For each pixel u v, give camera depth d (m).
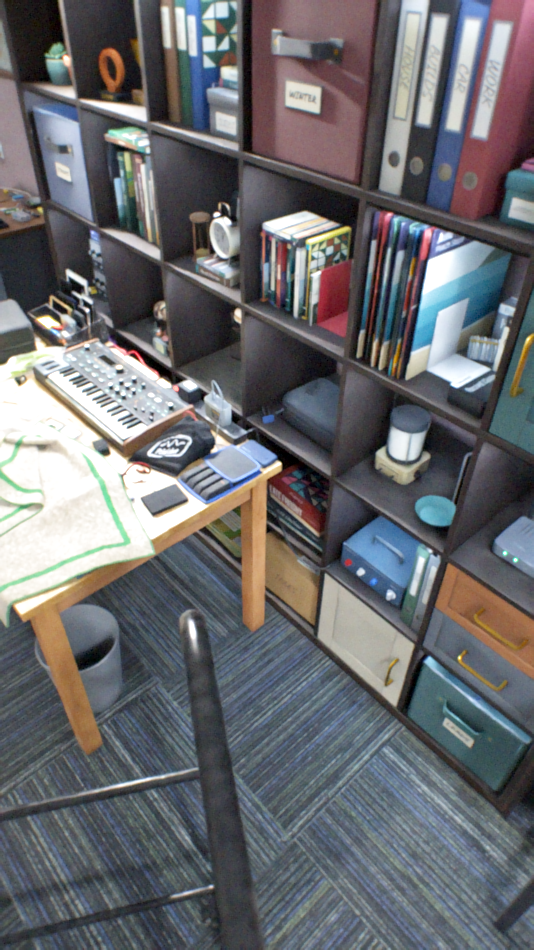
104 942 1.475
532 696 1.415
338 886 1.567
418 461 1.589
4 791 1.730
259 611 2.084
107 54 1.664
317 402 1.707
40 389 1.931
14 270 2.907
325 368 1.946
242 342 1.648
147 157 1.715
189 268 1.736
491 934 1.496
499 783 1.672
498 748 1.603
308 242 1.393
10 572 1.374
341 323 1.496
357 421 1.538
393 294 1.235
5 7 1.804
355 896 1.552
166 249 1.750
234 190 1.807
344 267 1.455
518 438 1.135
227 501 1.593
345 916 1.520
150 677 1.999
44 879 1.571
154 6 1.405
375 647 1.830
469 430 1.209
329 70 1.101
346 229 1.449
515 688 1.446
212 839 0.494
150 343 2.122
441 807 1.712
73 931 1.490
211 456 1.656
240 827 0.501
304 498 1.897
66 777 1.760
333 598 1.877
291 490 1.923
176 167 1.644
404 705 1.866
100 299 2.370
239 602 2.227
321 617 1.985
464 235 1.049
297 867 1.598
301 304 1.496
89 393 1.818
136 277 2.144
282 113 1.221
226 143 1.392
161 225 1.701
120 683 1.930
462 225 1.032
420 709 1.794
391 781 1.763
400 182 1.115
